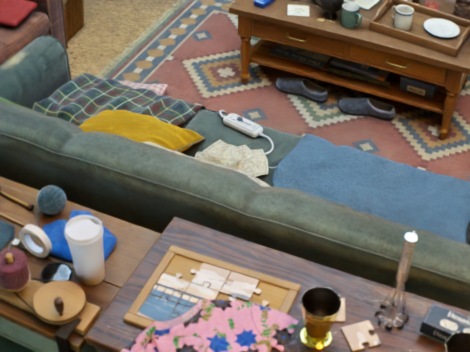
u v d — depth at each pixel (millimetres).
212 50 4200
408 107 3840
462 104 3874
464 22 3559
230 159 2728
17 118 2308
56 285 1887
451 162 3523
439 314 1726
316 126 3706
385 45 3432
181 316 1762
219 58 4141
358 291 1840
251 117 3750
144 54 4164
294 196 2066
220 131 2943
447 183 2742
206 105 3818
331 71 3788
